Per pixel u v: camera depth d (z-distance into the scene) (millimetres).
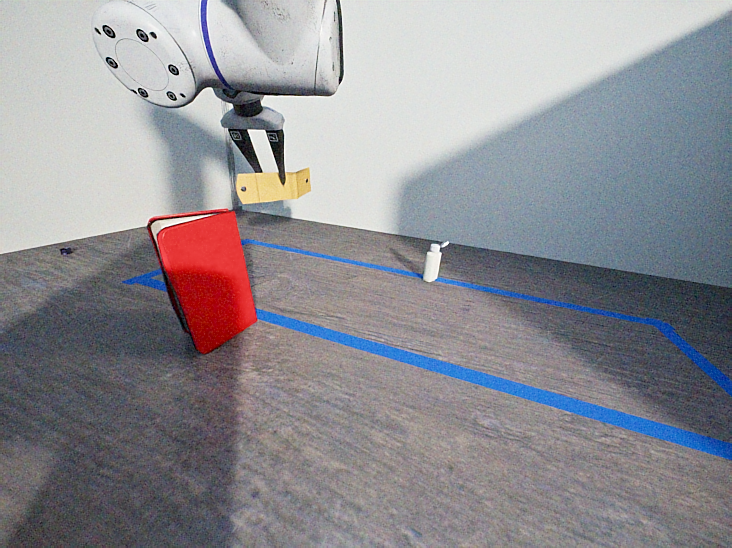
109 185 873
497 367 438
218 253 398
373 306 585
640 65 752
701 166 777
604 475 294
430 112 954
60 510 234
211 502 247
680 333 573
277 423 322
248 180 645
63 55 729
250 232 1015
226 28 305
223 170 1258
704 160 771
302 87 348
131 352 411
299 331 487
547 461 304
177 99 333
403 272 768
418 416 345
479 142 935
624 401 391
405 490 267
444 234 1073
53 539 218
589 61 783
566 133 851
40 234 751
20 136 687
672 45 722
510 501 265
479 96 893
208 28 306
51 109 727
